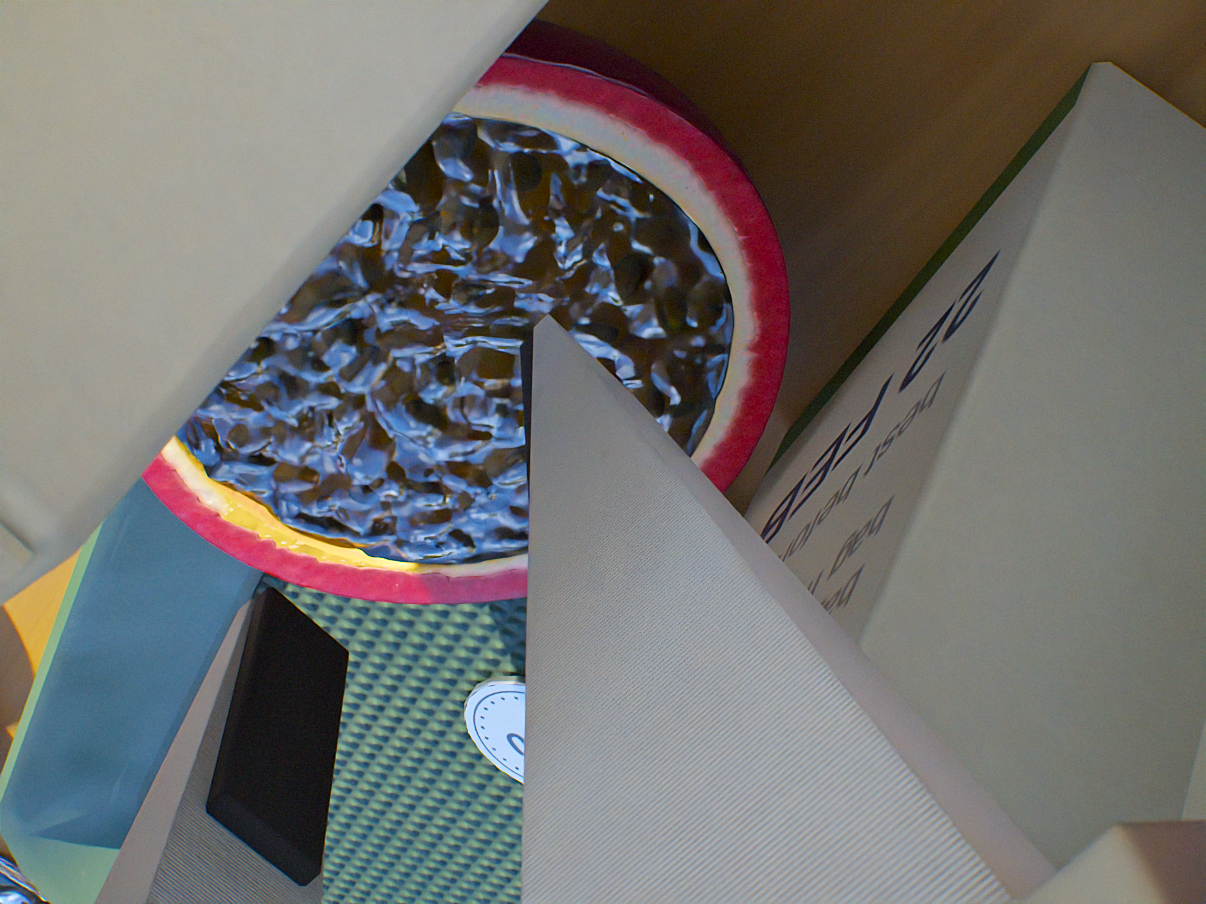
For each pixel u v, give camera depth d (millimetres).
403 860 297
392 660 263
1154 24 166
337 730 141
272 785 127
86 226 61
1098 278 149
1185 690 127
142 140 63
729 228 174
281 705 137
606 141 167
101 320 60
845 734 61
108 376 59
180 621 275
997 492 131
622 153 168
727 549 81
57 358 58
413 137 73
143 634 274
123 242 62
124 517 246
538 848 73
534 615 94
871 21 177
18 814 315
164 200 63
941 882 51
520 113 165
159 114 64
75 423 58
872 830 55
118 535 249
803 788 61
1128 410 142
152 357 61
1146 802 120
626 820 69
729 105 190
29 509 56
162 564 258
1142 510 136
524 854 73
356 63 71
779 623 71
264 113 68
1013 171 175
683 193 172
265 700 135
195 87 66
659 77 173
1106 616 128
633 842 67
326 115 70
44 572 59
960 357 144
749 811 62
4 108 60
